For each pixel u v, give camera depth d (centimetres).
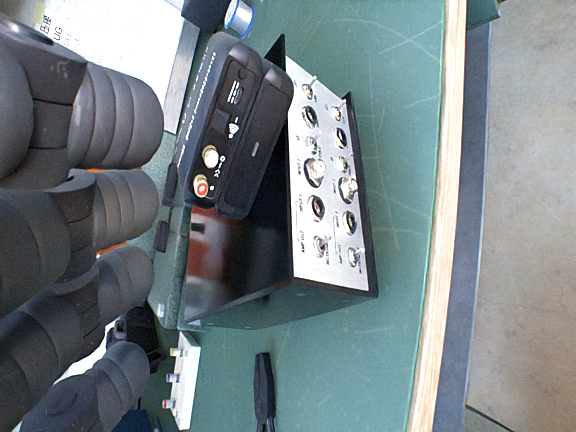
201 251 24.1
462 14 20.2
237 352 32.2
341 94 26.2
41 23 57.7
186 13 61.7
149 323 60.6
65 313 5.4
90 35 63.4
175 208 38.8
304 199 17.4
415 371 16.5
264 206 17.3
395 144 20.4
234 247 19.4
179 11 73.5
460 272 71.6
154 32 69.7
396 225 19.2
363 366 19.1
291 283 14.3
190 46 79.2
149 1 68.8
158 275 40.2
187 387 38.9
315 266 16.5
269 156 17.6
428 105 18.7
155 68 70.1
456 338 69.1
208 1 57.1
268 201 17.0
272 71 15.7
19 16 55.7
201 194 15.9
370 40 24.4
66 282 5.8
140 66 67.8
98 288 6.4
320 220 17.6
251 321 24.0
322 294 16.5
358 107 24.2
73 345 5.5
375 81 23.1
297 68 21.1
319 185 18.6
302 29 34.1
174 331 50.9
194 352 39.6
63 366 5.3
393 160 20.4
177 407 39.9
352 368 19.7
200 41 78.8
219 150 16.0
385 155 21.0
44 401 6.0
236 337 33.0
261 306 18.7
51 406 5.9
